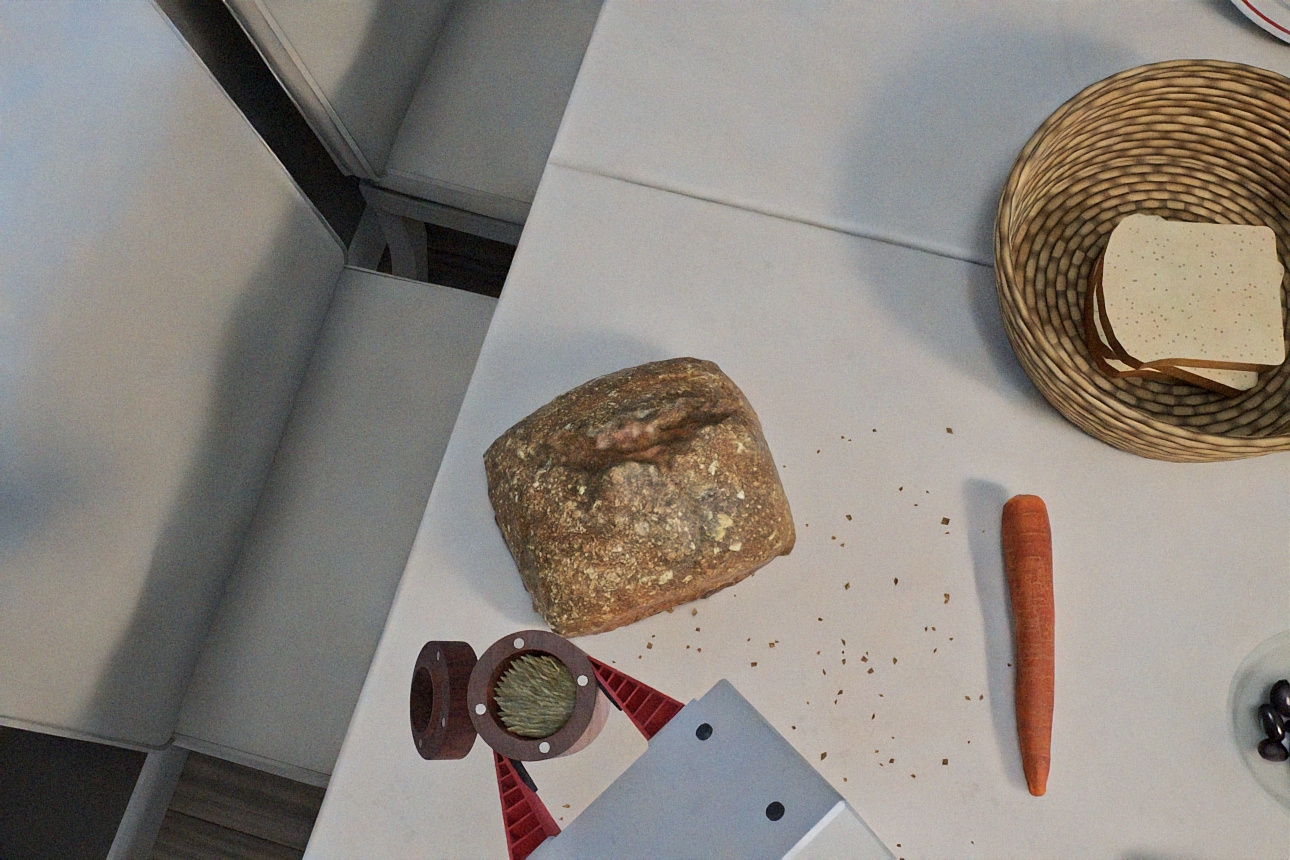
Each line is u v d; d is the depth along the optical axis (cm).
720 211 84.4
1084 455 78.0
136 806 140.3
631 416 70.4
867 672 74.2
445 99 123.0
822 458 78.5
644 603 71.0
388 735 74.1
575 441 71.4
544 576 70.7
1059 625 74.6
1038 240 81.9
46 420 81.7
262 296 104.3
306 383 113.8
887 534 76.8
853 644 74.7
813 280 82.5
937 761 72.4
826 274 82.6
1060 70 86.9
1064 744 72.4
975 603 75.3
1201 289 76.2
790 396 80.0
